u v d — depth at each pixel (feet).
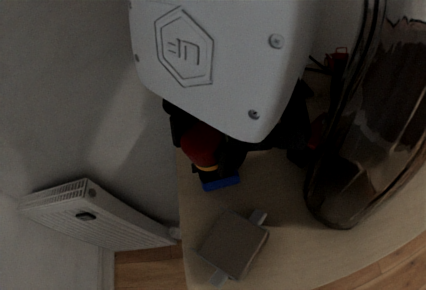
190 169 0.796
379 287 1.965
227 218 0.541
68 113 1.101
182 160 0.835
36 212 1.457
